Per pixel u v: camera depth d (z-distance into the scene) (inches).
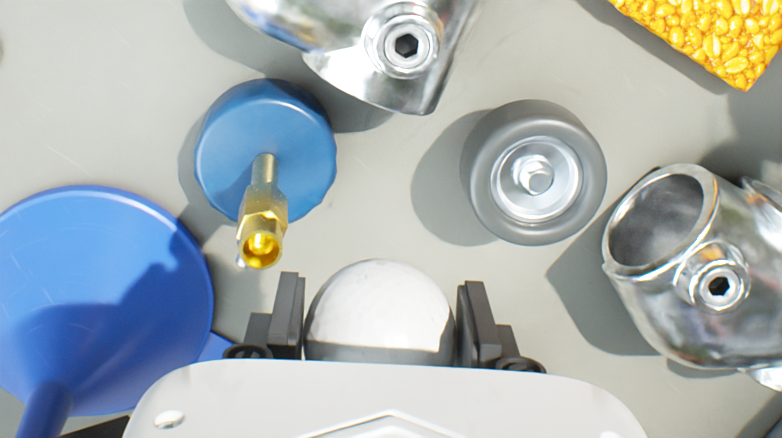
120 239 16.08
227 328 17.60
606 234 17.08
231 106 15.52
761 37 16.45
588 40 16.85
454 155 17.16
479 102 16.96
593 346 18.35
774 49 16.53
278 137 15.67
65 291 15.29
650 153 17.47
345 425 6.82
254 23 14.29
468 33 14.65
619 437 6.96
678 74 17.15
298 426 6.75
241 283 17.41
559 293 18.01
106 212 16.29
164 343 16.18
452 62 14.67
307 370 7.52
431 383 7.41
